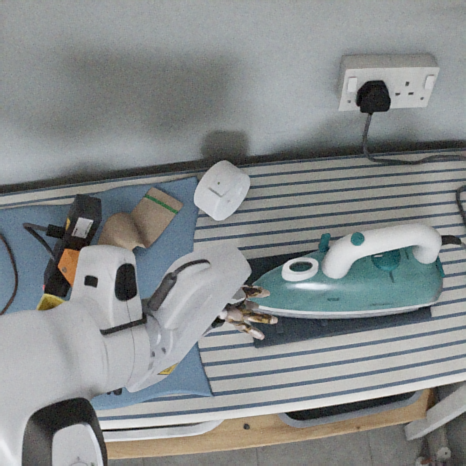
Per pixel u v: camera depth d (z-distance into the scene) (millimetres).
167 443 1325
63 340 418
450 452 1306
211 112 844
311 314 777
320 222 873
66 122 814
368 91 769
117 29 676
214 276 481
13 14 620
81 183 912
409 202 893
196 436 1335
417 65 759
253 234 862
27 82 727
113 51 708
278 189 904
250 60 758
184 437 1333
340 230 866
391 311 778
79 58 708
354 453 1513
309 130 910
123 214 865
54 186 911
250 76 786
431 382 744
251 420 1357
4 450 382
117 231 841
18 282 817
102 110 805
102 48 700
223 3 664
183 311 491
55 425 393
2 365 374
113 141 870
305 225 870
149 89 782
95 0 628
